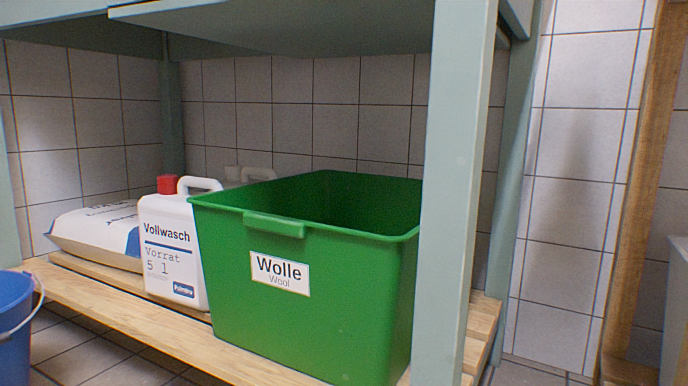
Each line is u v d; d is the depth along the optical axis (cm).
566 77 84.3
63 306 117.4
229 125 133.5
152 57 129.6
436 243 42.1
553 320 93.4
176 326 76.7
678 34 70.4
